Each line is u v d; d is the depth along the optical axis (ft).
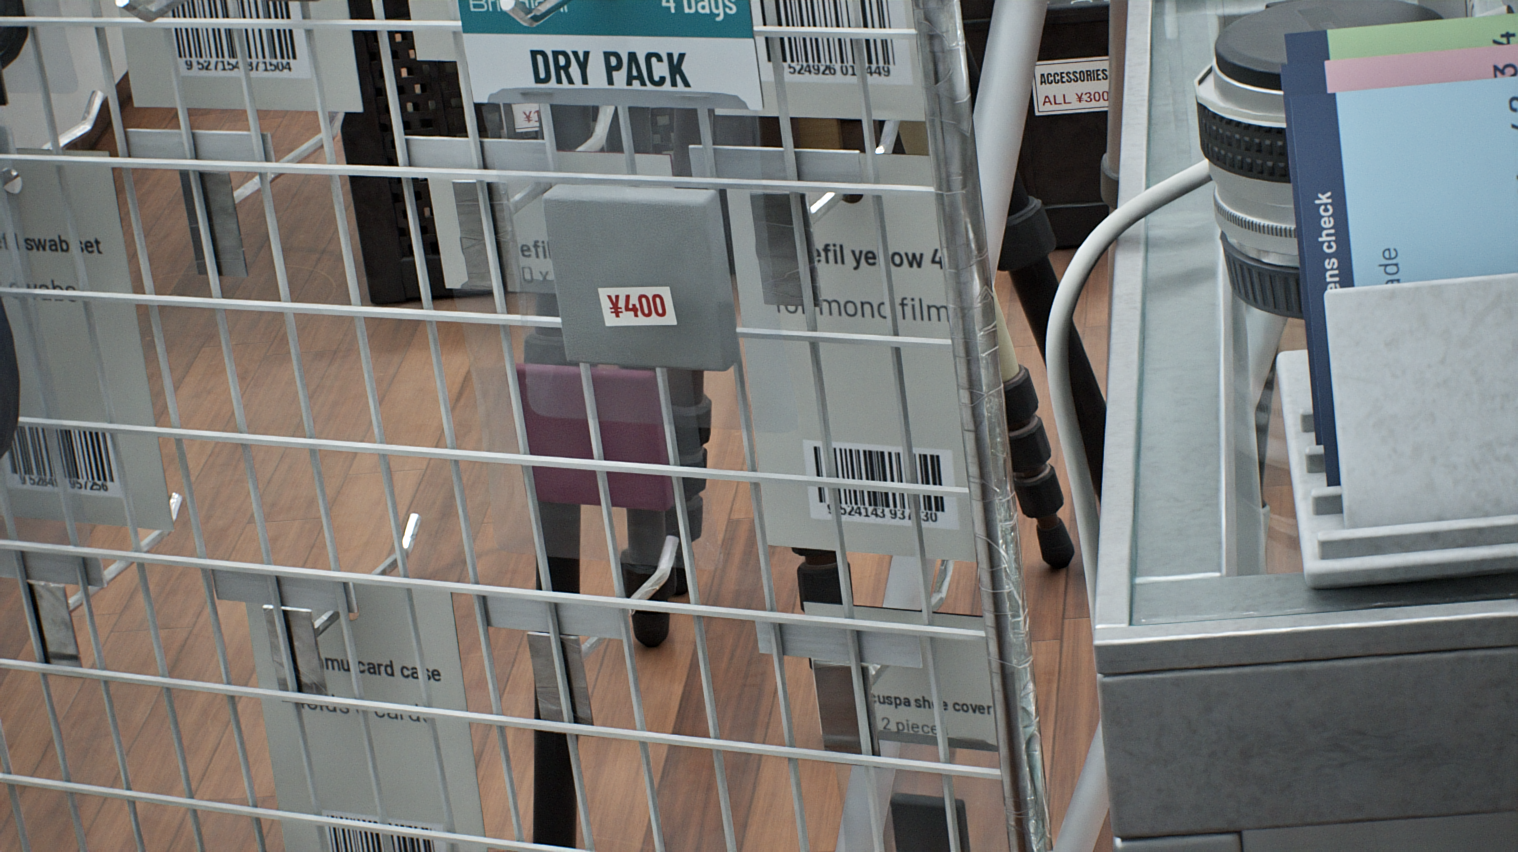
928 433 3.764
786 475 3.666
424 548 10.191
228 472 10.832
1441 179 2.617
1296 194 2.689
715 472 3.696
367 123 11.639
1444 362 2.550
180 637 9.874
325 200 12.865
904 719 3.929
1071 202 11.518
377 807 4.071
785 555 9.869
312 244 12.482
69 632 4.171
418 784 4.176
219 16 3.869
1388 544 2.527
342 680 4.171
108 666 9.768
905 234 3.694
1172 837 2.572
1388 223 2.619
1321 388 2.616
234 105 3.902
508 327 3.745
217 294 3.880
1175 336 3.035
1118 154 8.565
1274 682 2.514
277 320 11.887
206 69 3.900
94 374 4.114
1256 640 2.504
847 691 3.758
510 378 3.765
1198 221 3.258
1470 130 2.617
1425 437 2.548
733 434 10.624
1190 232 3.237
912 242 3.694
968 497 3.584
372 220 11.764
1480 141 2.615
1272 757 2.537
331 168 3.741
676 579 9.394
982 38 11.346
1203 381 2.947
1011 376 9.326
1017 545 3.593
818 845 8.478
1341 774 2.536
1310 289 2.622
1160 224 3.263
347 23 3.664
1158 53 3.680
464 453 3.815
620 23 3.398
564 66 3.441
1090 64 11.335
